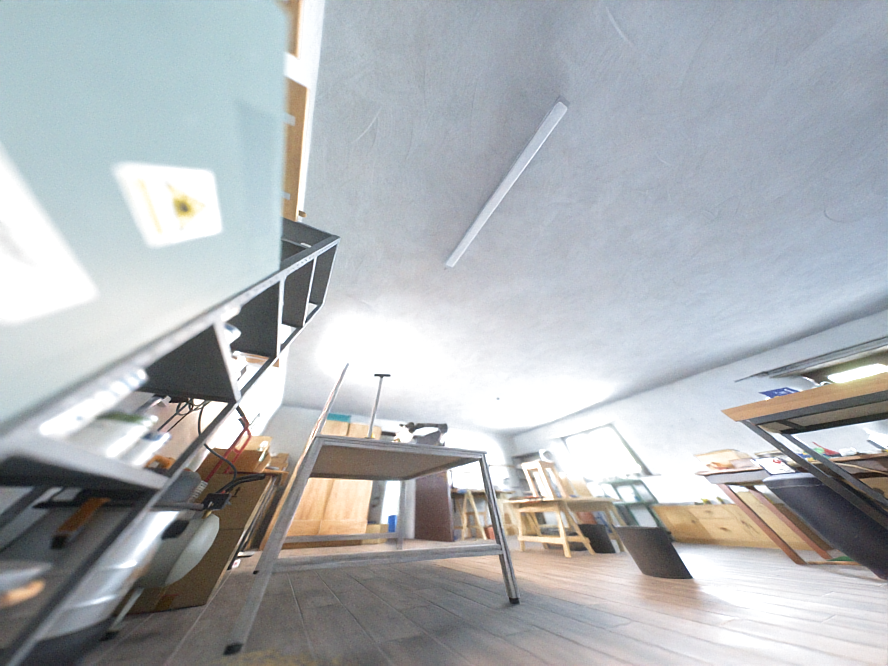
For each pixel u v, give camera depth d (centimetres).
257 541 289.2
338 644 65.0
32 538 52.9
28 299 20.0
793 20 100.2
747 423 140.1
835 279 212.4
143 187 24.5
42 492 61.1
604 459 429.7
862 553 124.3
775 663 54.8
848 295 229.0
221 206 35.6
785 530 227.4
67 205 19.8
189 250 33.6
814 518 139.6
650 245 184.7
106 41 17.9
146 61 20.5
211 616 84.6
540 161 138.6
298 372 340.5
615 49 105.8
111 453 44.1
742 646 61.9
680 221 168.4
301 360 314.8
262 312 86.4
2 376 20.6
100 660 58.9
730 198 157.1
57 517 56.2
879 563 120.1
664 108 121.8
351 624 77.1
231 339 67.8
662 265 199.6
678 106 121.3
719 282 214.6
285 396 406.6
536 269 200.6
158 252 29.3
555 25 100.2
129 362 33.7
